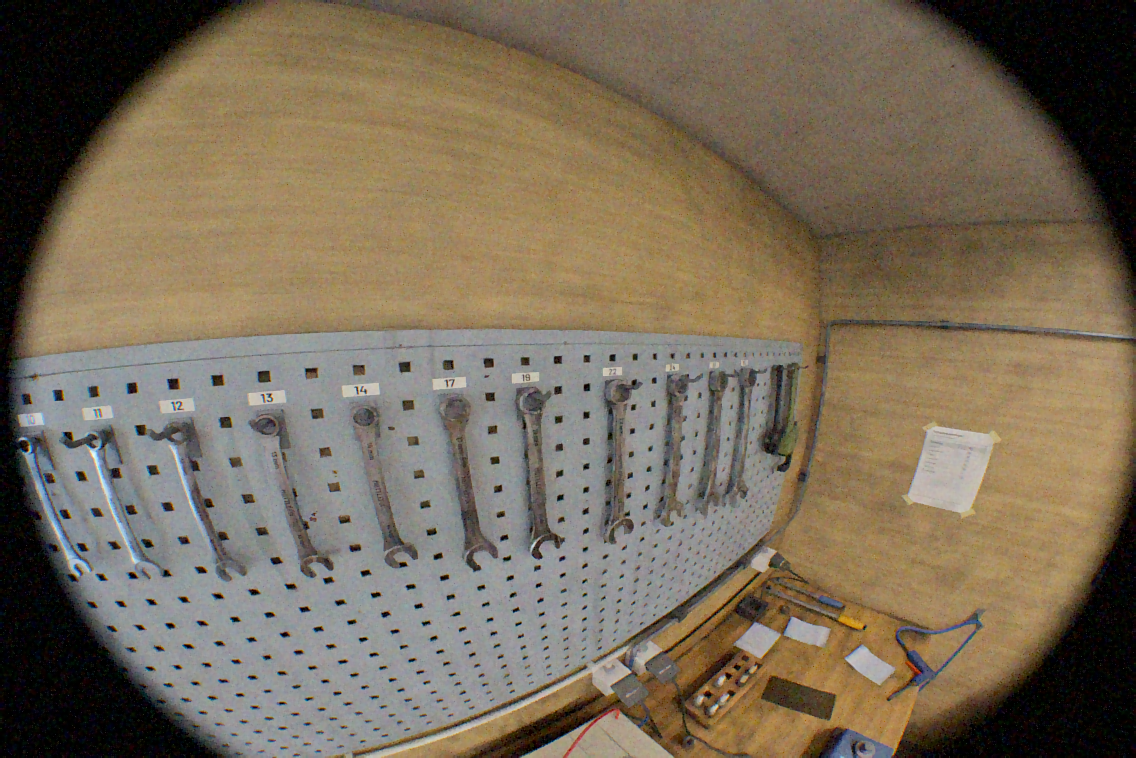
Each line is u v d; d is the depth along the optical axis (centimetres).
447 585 29.5
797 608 83.4
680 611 60.8
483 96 25.0
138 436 12.5
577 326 36.9
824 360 91.4
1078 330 29.5
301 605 20.3
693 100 34.7
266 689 16.1
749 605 88.8
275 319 19.7
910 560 68.2
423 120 22.5
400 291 25.5
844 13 12.1
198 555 15.0
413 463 26.6
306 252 20.2
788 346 72.6
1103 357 24.9
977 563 49.9
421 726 27.6
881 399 80.3
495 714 35.7
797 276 77.7
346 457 23.1
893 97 22.3
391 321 25.5
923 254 63.1
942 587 57.0
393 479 25.6
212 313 16.5
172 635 11.5
